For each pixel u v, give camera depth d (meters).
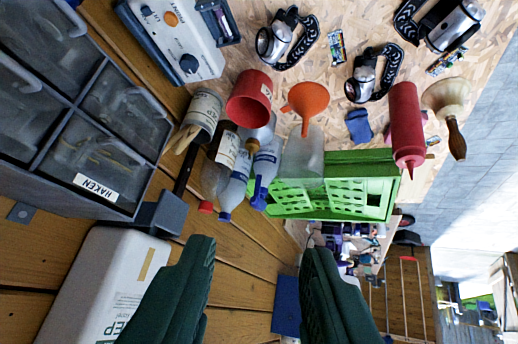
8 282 0.298
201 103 0.548
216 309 0.734
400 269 4.361
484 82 0.449
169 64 0.476
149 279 0.381
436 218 3.285
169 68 0.476
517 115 1.630
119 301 0.333
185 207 0.435
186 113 0.549
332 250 1.480
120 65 0.437
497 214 2.905
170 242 0.554
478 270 5.313
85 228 0.381
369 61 0.445
